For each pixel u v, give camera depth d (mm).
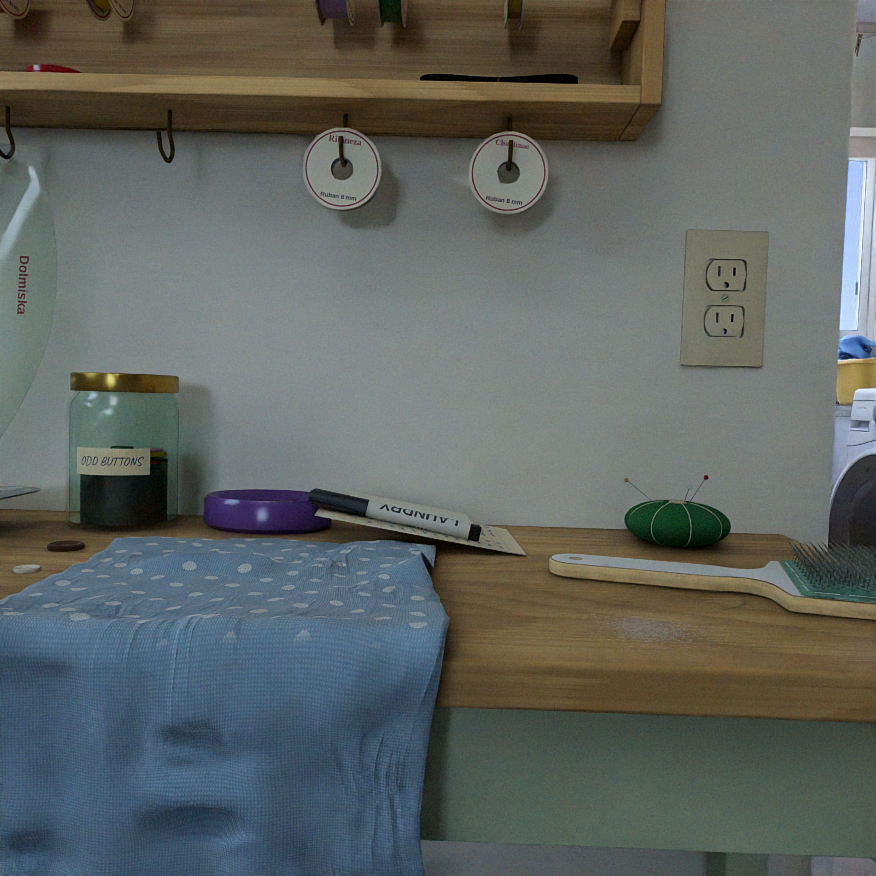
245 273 666
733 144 653
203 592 396
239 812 312
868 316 3404
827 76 648
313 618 326
